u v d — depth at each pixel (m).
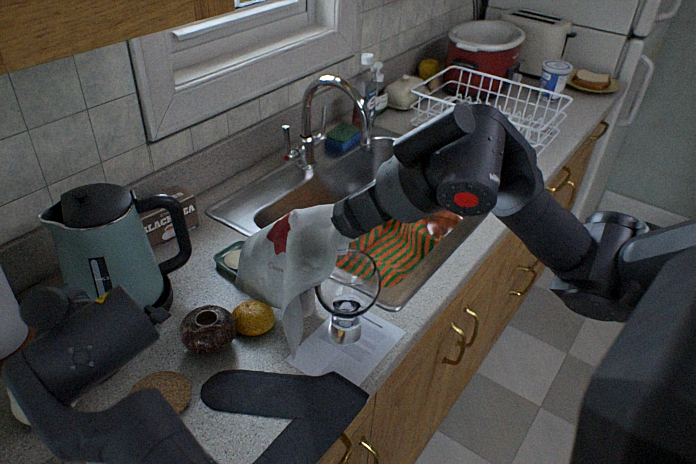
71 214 0.802
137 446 0.419
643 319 0.370
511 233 1.447
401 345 0.917
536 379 2.004
